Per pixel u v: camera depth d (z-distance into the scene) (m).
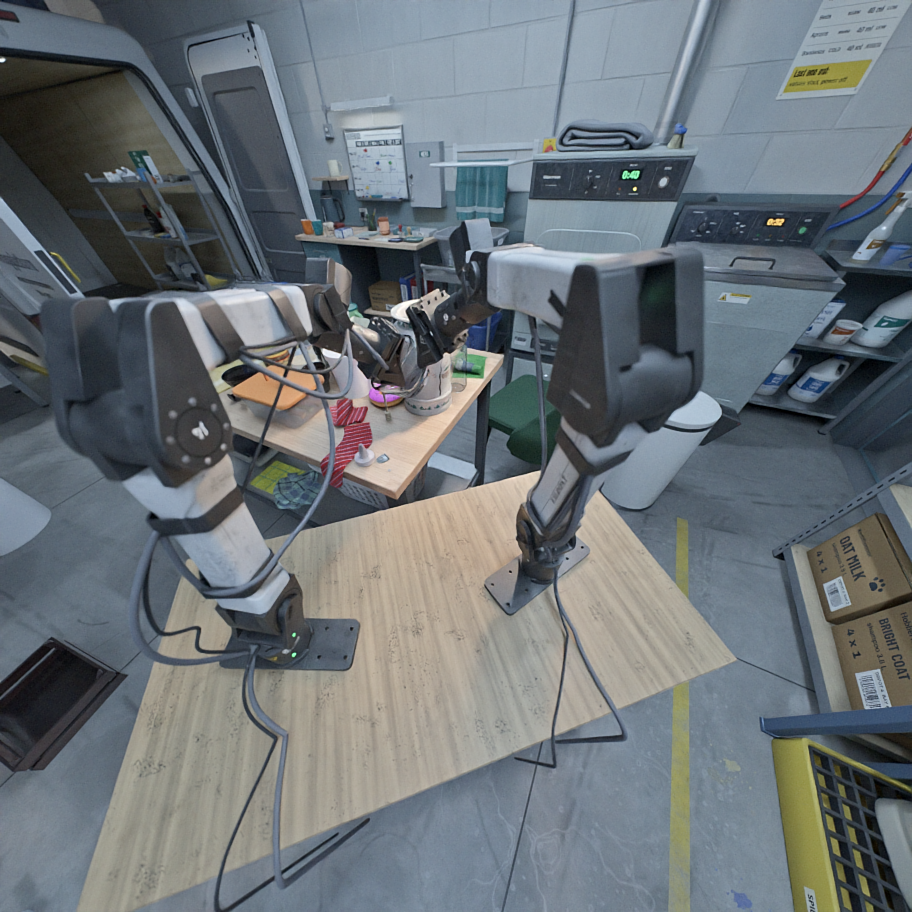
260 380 0.854
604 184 1.411
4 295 2.131
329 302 0.408
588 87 1.703
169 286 4.404
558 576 0.478
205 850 0.338
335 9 1.947
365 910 0.815
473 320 0.481
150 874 0.328
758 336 1.527
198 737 0.403
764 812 0.906
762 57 1.420
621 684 0.426
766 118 1.520
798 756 0.909
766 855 0.853
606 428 0.242
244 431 0.849
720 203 1.696
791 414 2.134
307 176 2.727
